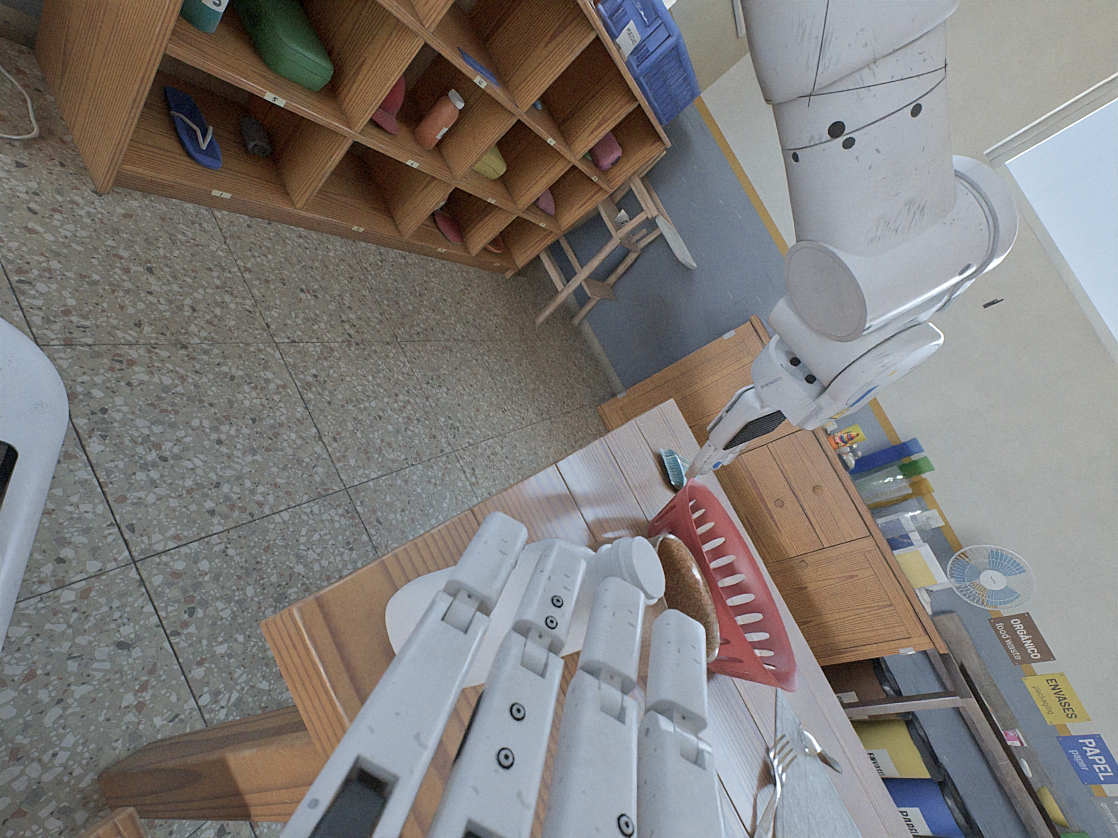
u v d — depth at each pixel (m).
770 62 0.224
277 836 0.704
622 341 2.694
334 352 1.219
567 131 1.620
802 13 0.202
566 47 1.190
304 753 0.310
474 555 0.117
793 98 0.229
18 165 0.836
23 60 0.927
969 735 2.229
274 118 1.199
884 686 2.084
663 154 2.288
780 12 0.207
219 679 0.734
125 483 0.752
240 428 0.937
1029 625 2.041
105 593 0.676
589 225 2.661
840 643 2.024
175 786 0.449
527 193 1.735
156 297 0.923
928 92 0.217
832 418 0.384
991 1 1.754
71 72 0.885
